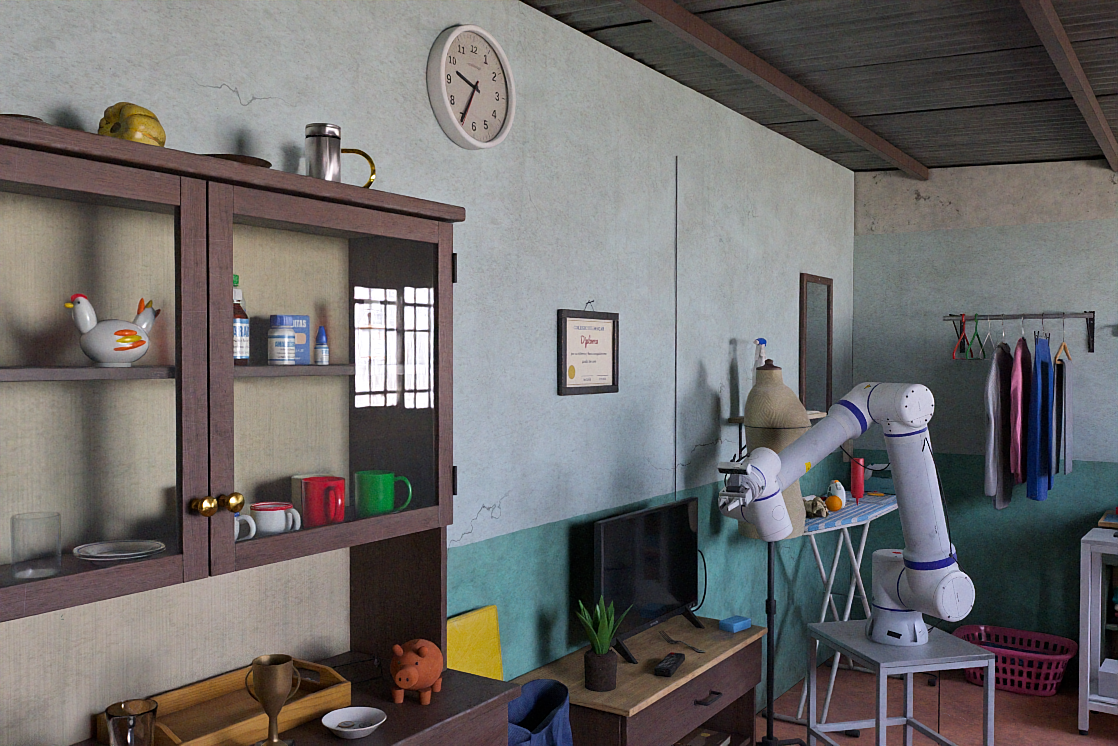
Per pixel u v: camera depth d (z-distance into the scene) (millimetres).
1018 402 4205
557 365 2830
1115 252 4443
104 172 1363
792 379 4402
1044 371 4413
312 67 2051
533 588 2743
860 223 5081
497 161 2583
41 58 1580
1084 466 4529
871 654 3078
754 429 3442
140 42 1724
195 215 1484
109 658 1682
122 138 1501
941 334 4870
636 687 2596
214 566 1521
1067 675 4582
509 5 2615
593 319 2969
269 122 1962
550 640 2819
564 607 2877
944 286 4858
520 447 2684
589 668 2570
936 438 4891
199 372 1494
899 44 2923
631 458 3199
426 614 2023
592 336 2965
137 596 1724
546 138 2770
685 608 3190
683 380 3497
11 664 1545
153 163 1404
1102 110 3600
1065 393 4241
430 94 2347
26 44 1559
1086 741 3820
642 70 3221
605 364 3030
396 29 2259
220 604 1868
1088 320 4509
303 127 2034
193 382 1485
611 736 2474
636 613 2921
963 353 4813
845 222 4984
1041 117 3770
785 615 4366
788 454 3006
